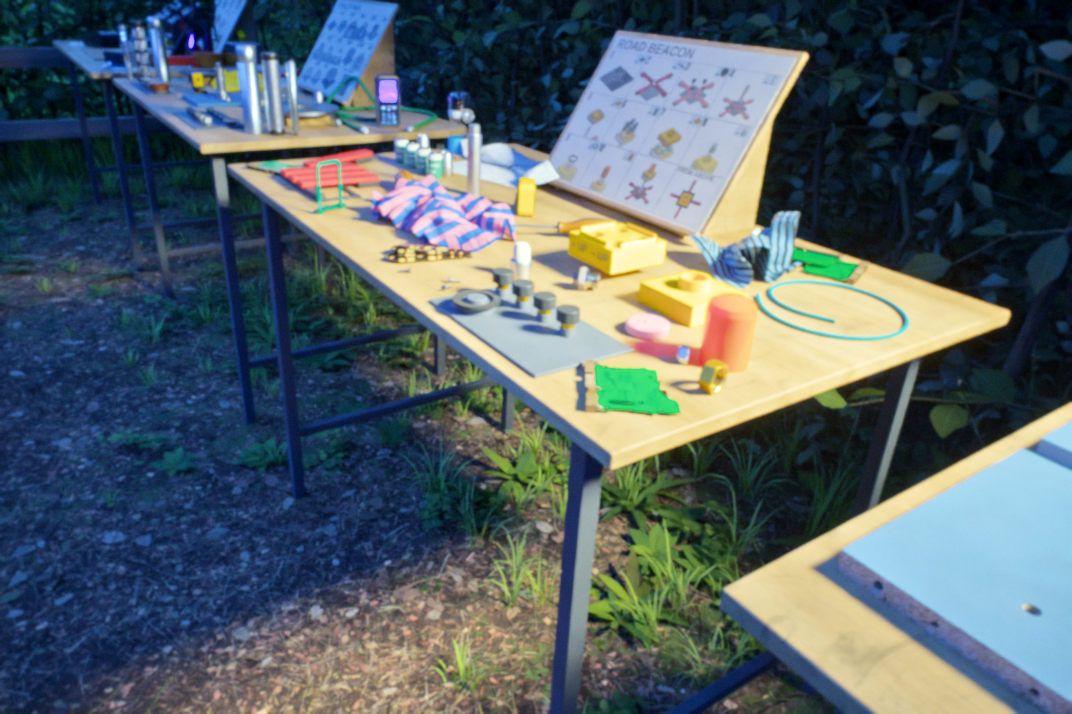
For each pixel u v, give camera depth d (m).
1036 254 1.256
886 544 0.531
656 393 0.743
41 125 3.804
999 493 0.595
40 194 3.922
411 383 2.238
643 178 1.301
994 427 1.486
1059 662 0.442
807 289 1.045
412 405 1.889
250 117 1.794
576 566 0.812
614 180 1.348
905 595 0.490
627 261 1.012
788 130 1.967
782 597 0.505
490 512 1.712
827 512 1.738
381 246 1.114
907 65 1.502
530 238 1.188
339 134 1.871
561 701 0.901
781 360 0.835
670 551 1.678
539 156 1.759
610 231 1.069
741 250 1.062
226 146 1.709
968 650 0.462
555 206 1.368
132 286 2.917
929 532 0.546
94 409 2.107
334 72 2.335
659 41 1.379
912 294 1.050
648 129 1.329
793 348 0.866
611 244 1.035
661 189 1.265
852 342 0.890
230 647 1.396
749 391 0.766
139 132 2.567
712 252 1.113
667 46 1.360
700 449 1.837
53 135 3.849
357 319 2.708
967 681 0.449
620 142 1.367
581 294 0.983
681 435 0.696
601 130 1.412
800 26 2.196
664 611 1.511
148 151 2.604
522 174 1.529
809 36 1.578
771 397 0.759
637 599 1.549
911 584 0.496
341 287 3.024
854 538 0.564
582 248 1.042
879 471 1.154
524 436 1.990
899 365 1.090
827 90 1.718
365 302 2.872
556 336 0.851
